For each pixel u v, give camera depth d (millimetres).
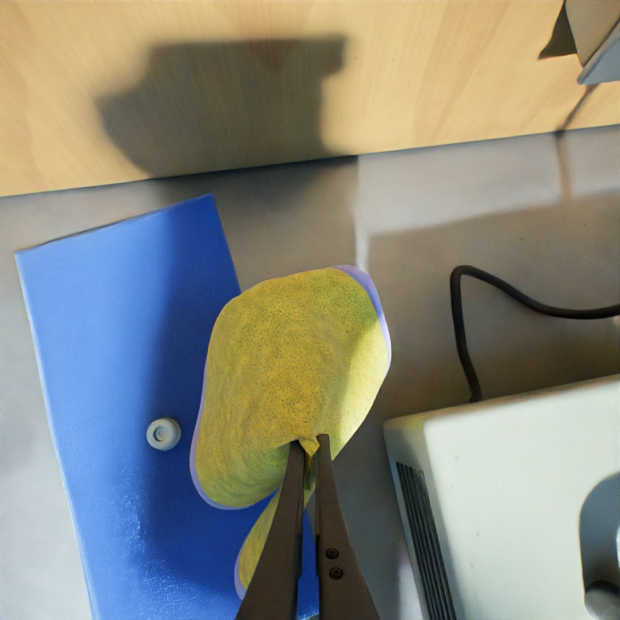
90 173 393
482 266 409
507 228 415
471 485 230
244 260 406
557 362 394
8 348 389
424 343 395
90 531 360
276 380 212
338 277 259
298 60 304
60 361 384
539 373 392
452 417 237
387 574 361
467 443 234
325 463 180
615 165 429
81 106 317
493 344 396
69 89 301
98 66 286
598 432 236
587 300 404
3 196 414
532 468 232
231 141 377
